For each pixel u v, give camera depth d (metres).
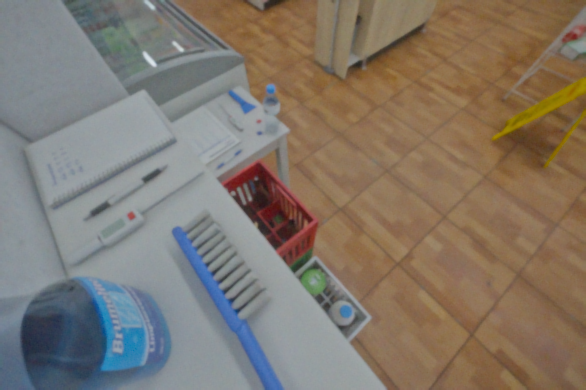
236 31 2.732
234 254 0.319
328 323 0.304
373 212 1.611
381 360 1.224
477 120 1.954
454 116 1.985
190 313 0.317
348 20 1.870
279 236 0.960
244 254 0.351
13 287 0.265
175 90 1.123
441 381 1.174
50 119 0.510
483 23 2.602
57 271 0.340
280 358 0.289
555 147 1.797
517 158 1.765
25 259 0.304
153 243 0.365
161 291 0.331
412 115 2.010
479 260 1.436
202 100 1.248
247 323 0.295
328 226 1.577
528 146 1.812
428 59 2.351
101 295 0.230
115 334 0.214
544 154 1.772
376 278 1.412
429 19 2.683
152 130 0.461
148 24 1.593
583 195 1.605
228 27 2.779
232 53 1.197
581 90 1.375
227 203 0.392
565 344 1.223
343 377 0.278
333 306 0.945
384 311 1.329
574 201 1.590
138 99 0.505
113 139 0.454
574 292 1.334
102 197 0.407
